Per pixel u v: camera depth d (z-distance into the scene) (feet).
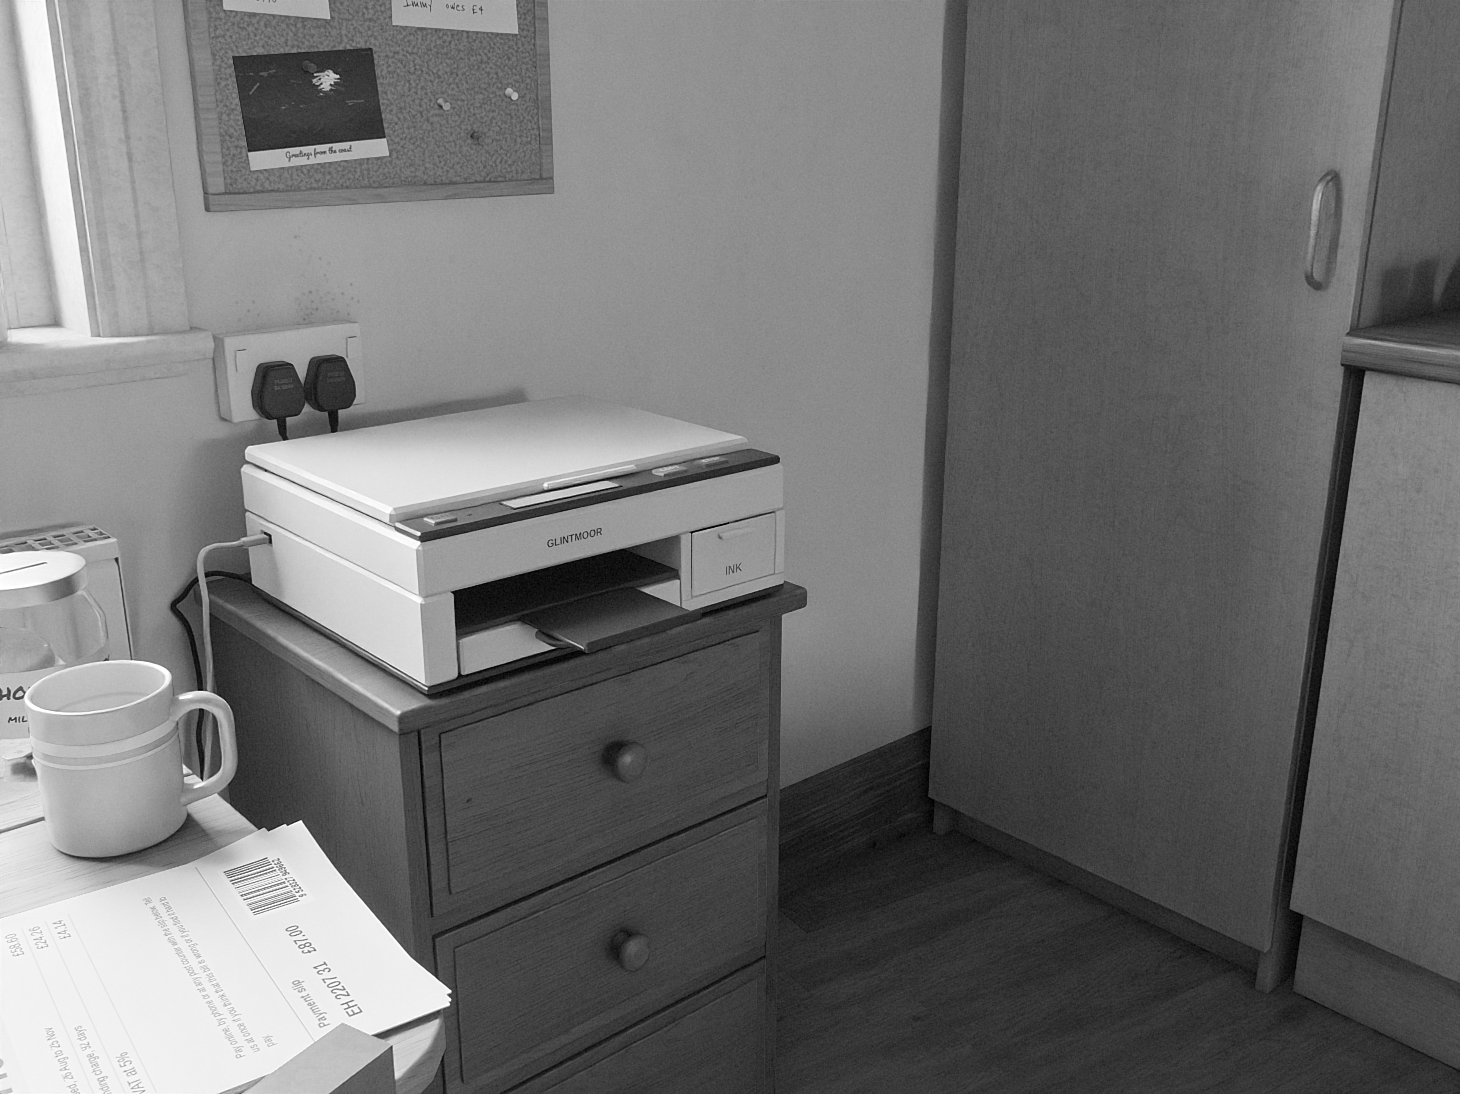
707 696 4.603
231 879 2.695
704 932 4.862
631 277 5.733
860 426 6.849
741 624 4.536
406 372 5.160
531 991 4.392
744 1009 5.103
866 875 7.373
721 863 4.838
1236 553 6.008
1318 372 5.580
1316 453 5.654
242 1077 2.166
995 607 7.061
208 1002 2.339
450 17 4.904
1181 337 5.993
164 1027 2.277
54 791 2.748
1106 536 6.482
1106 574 6.524
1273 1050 6.044
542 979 4.411
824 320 6.519
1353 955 6.166
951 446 7.059
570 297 5.559
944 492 7.156
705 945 4.882
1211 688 6.234
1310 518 5.729
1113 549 6.468
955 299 6.851
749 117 5.945
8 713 2.979
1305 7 5.329
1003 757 7.225
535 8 5.110
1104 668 6.641
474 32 4.984
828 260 6.446
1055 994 6.412
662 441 4.546
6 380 4.166
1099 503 6.473
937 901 7.140
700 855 4.758
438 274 5.154
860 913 7.034
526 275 5.402
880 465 7.013
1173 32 5.741
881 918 6.992
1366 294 5.466
